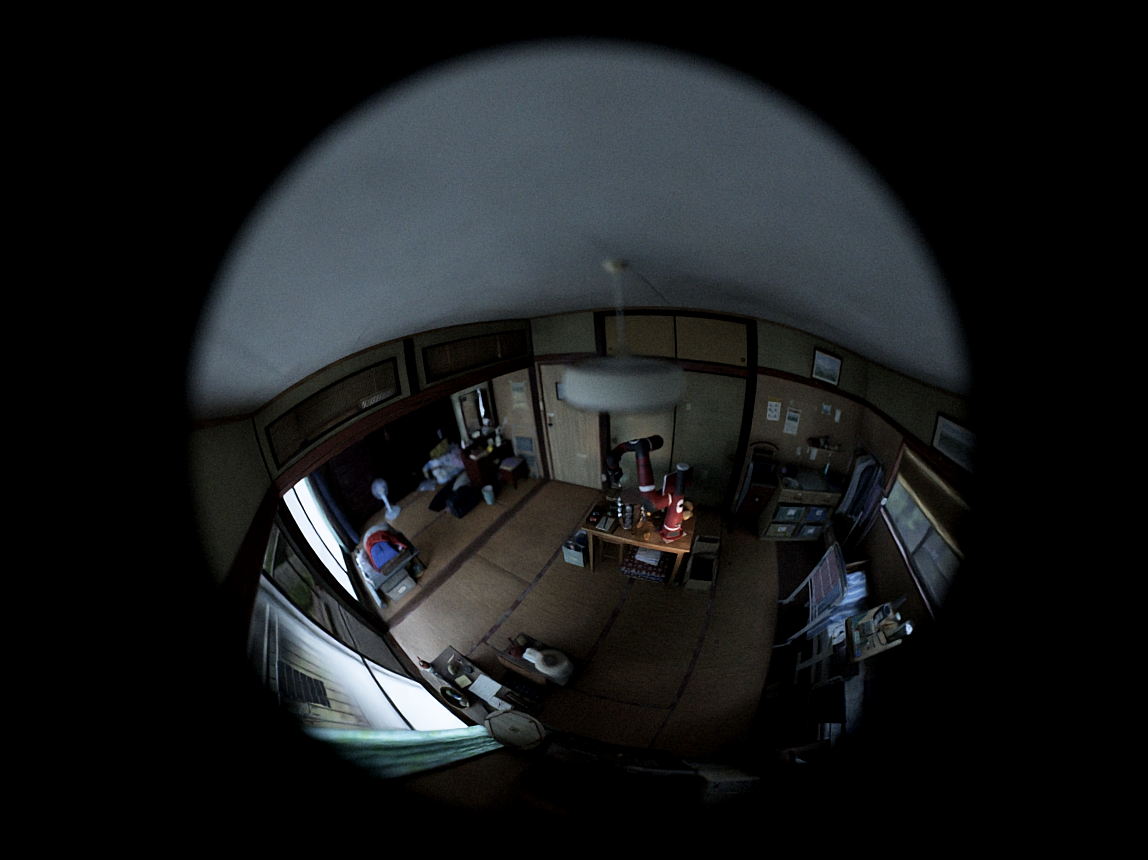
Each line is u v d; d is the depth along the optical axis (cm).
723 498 267.5
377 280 31.2
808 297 45.1
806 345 145.2
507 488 369.8
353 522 241.3
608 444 317.4
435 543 252.3
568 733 45.3
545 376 316.7
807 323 96.6
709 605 155.6
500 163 10.5
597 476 344.1
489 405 360.5
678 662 107.8
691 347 221.7
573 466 356.6
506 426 387.7
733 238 30.6
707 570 179.9
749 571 174.6
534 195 22.2
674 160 9.4
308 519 95.5
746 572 175.1
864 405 103.3
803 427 180.6
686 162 9.1
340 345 63.9
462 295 88.4
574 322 267.4
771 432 207.2
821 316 59.0
